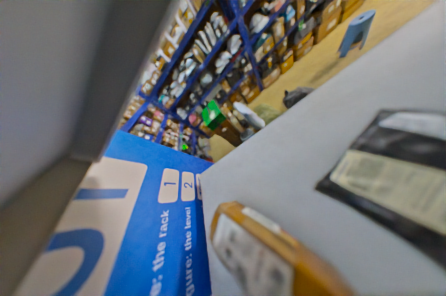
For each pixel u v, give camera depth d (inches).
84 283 5.88
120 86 5.10
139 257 8.03
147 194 11.16
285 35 59.73
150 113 63.73
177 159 18.25
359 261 4.91
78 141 6.50
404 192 4.59
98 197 8.29
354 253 5.08
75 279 5.76
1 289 3.58
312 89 44.75
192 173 19.08
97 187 8.58
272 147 10.41
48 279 5.26
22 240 4.26
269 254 4.78
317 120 8.74
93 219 7.45
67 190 5.86
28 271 4.02
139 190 10.81
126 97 5.52
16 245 4.13
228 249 6.02
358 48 49.78
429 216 4.12
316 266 4.22
